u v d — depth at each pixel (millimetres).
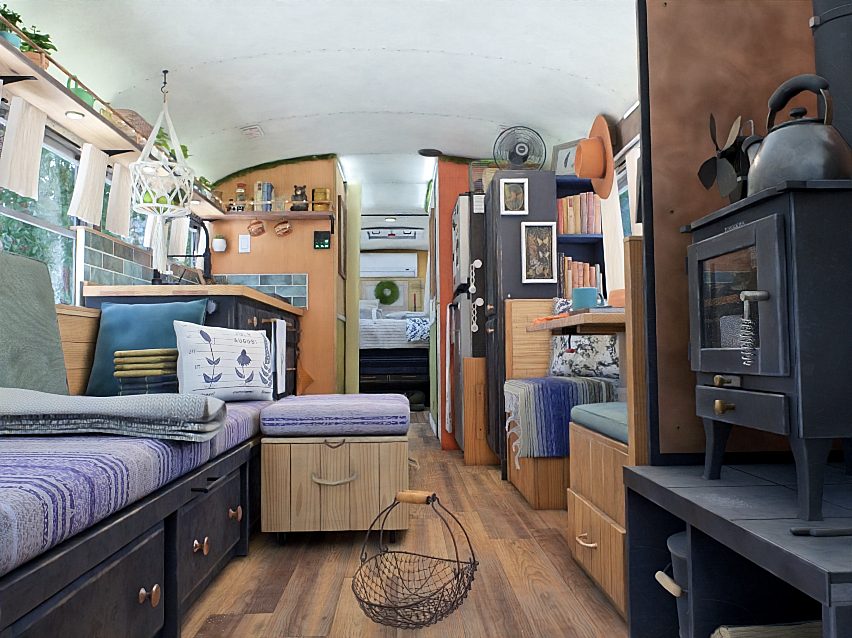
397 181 5260
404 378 7271
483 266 3890
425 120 3858
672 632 1338
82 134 2673
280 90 3343
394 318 8185
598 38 2632
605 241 3359
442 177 4492
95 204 2766
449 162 4499
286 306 3765
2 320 1801
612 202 3215
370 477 2207
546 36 2715
